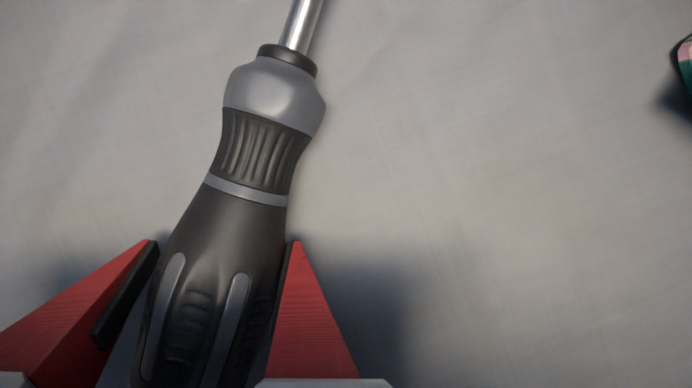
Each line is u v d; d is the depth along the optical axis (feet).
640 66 0.390
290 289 0.282
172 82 0.376
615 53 0.389
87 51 0.372
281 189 0.311
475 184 0.391
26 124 0.374
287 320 0.252
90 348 0.260
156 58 0.375
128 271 0.309
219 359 0.287
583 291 0.400
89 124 0.376
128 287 0.298
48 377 0.220
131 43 0.373
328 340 0.236
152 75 0.376
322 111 0.318
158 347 0.281
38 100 0.373
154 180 0.381
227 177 0.292
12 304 0.382
